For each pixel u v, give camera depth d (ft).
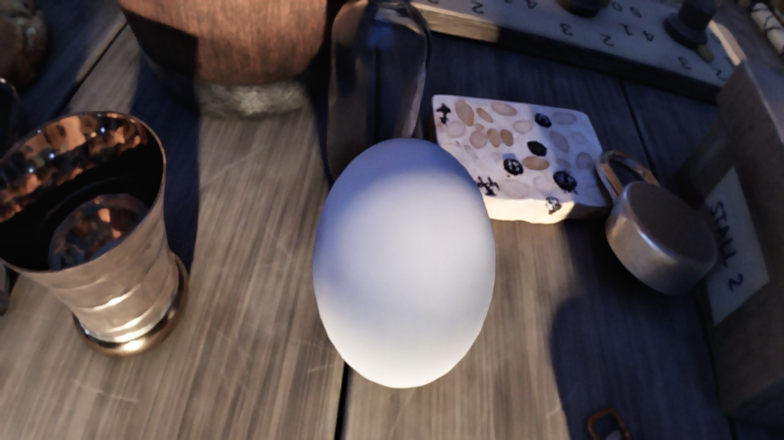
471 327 0.419
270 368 0.510
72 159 0.437
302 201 0.655
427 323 0.389
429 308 0.387
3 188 0.375
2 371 0.451
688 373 0.581
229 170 0.669
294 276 0.583
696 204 0.730
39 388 0.451
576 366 0.567
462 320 0.405
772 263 0.526
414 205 0.406
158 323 0.482
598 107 0.908
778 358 0.477
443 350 0.404
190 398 0.477
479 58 0.942
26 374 0.456
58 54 0.765
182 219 0.607
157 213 0.393
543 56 0.976
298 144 0.720
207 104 0.693
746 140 0.612
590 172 0.716
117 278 0.385
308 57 0.678
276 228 0.622
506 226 0.685
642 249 0.571
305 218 0.639
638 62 0.954
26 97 0.693
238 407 0.480
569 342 0.586
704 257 0.558
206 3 0.541
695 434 0.531
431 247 0.393
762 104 0.589
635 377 0.568
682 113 0.955
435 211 0.407
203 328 0.525
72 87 0.726
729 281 0.602
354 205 0.422
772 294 0.513
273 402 0.489
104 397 0.460
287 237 0.616
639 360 0.584
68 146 0.429
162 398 0.472
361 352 0.407
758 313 0.531
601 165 0.691
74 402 0.451
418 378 0.416
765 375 0.491
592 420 0.514
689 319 0.634
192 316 0.531
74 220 0.464
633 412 0.540
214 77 0.641
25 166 0.398
